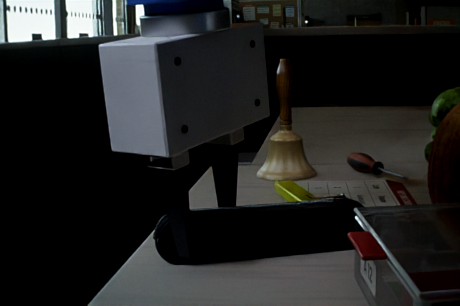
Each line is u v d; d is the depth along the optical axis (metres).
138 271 0.523
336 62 1.802
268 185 0.832
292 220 0.546
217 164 0.562
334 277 0.495
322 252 0.555
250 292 0.472
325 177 0.868
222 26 0.488
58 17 3.932
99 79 1.895
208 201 0.757
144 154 0.470
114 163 1.930
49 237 1.997
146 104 0.456
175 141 0.463
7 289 2.049
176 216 0.513
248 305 0.447
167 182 0.504
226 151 0.553
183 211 0.508
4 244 2.023
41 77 1.916
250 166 0.966
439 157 0.544
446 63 1.764
